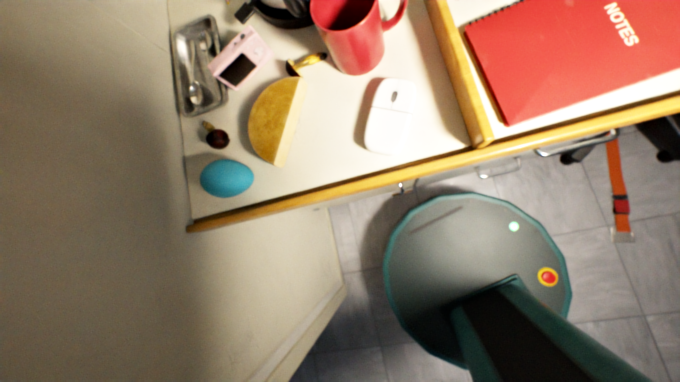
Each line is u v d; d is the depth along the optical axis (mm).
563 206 906
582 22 294
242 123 411
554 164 929
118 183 324
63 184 271
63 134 282
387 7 371
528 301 575
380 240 1053
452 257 757
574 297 867
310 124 380
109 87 345
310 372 1060
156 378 308
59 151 275
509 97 304
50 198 258
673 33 271
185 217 407
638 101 282
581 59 290
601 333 837
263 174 390
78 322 254
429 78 343
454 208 772
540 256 702
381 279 1033
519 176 953
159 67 435
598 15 291
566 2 301
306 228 857
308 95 387
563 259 689
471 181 992
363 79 367
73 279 259
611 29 286
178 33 445
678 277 806
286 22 391
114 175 322
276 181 383
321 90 382
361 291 1047
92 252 280
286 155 377
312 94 385
